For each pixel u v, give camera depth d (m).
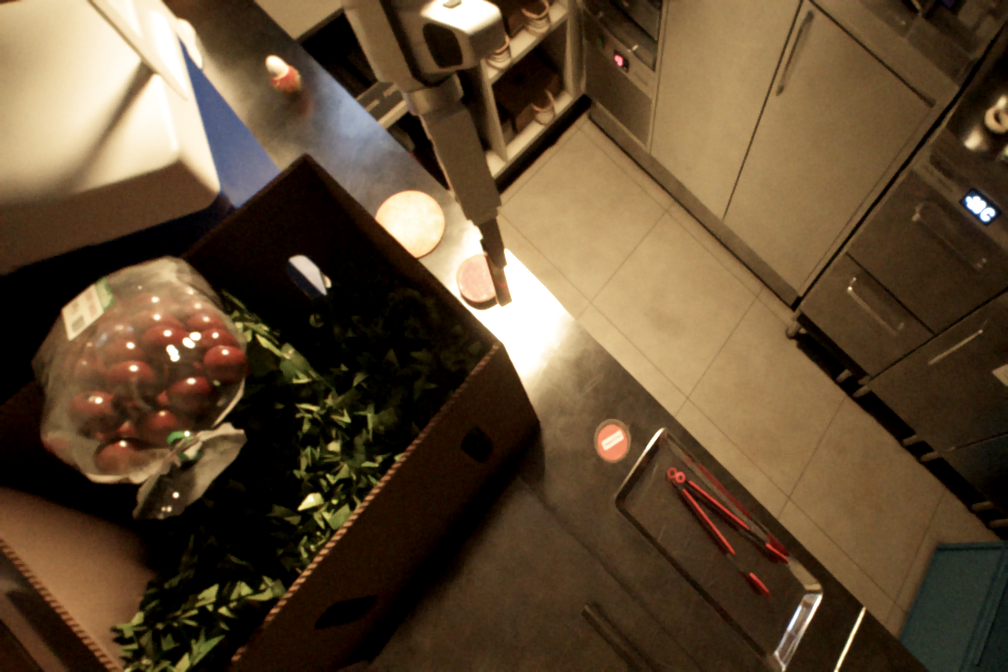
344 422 0.365
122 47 0.393
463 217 0.660
